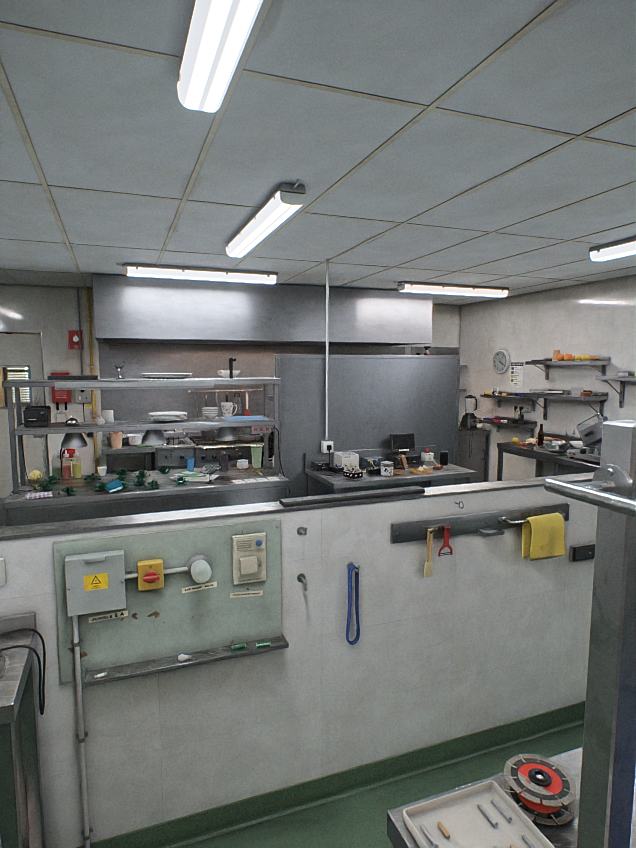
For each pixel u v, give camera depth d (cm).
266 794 200.8
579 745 240.2
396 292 574.3
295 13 123.4
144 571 171.7
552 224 308.3
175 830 189.6
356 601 203.1
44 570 165.6
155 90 158.0
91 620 170.9
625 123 179.5
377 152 203.0
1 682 136.8
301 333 541.7
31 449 561.3
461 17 124.8
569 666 250.1
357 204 269.9
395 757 220.0
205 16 111.9
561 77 150.9
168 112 171.7
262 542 186.7
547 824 93.6
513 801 98.4
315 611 200.2
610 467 41.6
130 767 181.8
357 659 208.9
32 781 165.6
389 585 210.4
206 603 183.8
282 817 202.0
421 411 455.7
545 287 557.8
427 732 224.8
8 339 543.2
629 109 169.7
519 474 627.0
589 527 245.1
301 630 199.0
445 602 220.9
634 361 482.4
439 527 213.8
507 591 232.0
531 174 227.5
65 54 139.7
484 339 676.7
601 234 331.9
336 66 145.3
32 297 541.9
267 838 193.0
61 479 380.2
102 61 142.9
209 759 191.6
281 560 193.2
